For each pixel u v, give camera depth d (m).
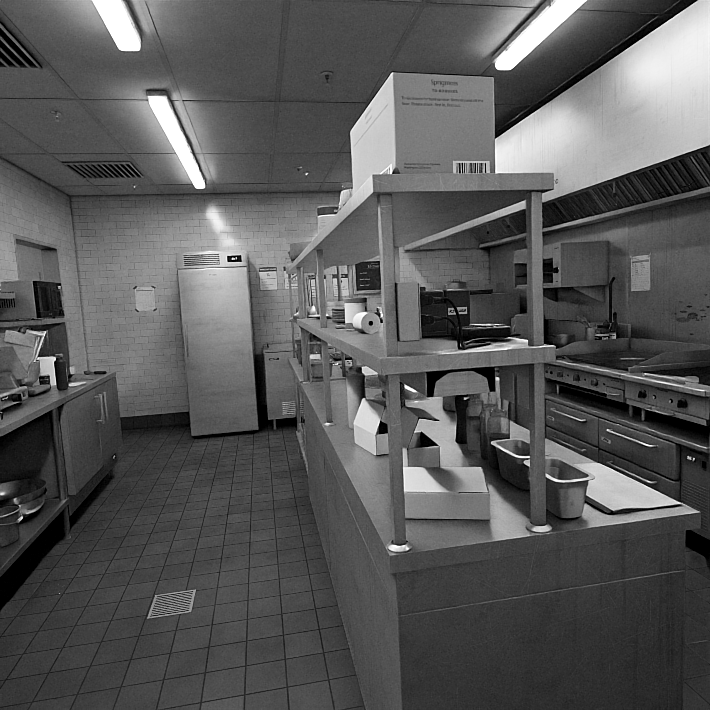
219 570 2.880
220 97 3.330
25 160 4.487
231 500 3.888
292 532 3.303
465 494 1.245
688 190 3.545
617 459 3.275
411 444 1.793
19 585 2.831
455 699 1.164
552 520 1.224
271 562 2.939
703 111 2.184
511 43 2.717
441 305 1.488
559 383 3.942
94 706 1.941
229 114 3.639
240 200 6.287
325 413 2.258
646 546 1.215
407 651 1.132
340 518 1.973
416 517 1.269
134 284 6.164
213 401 5.678
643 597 1.227
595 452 3.491
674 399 2.799
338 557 2.123
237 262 5.588
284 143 4.382
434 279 6.811
